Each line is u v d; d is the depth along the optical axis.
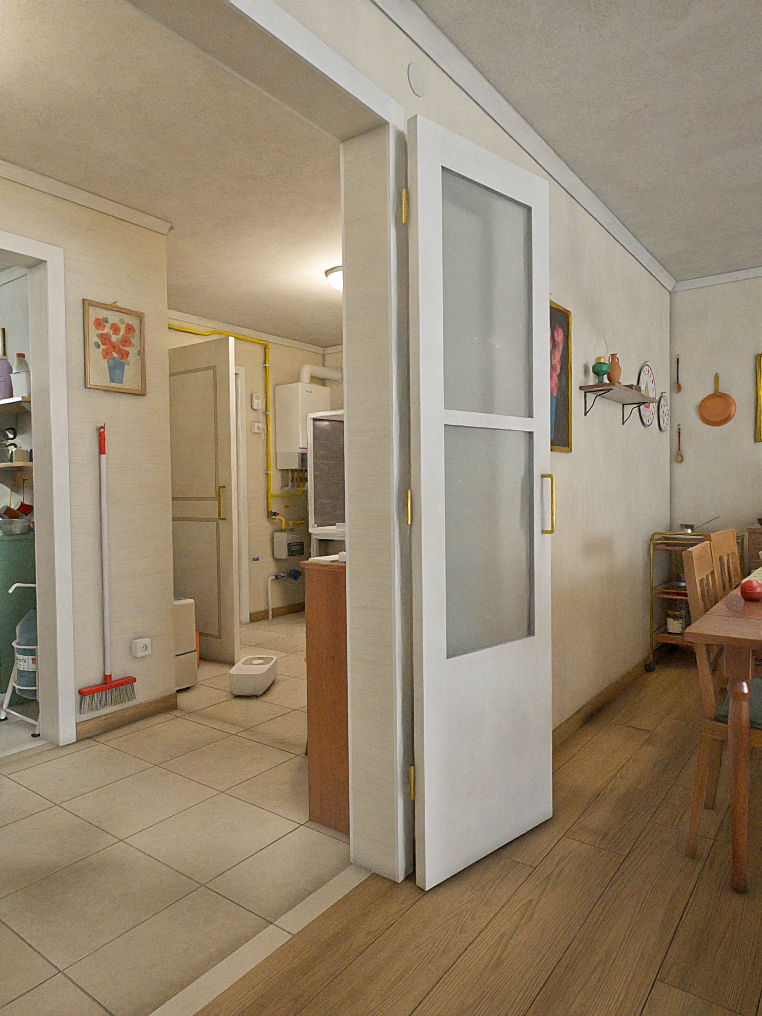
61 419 2.815
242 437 5.332
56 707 2.827
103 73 2.064
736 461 4.112
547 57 2.015
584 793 2.325
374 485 1.821
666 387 4.256
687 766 2.537
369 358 1.819
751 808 2.202
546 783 2.127
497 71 2.079
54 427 2.791
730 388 4.120
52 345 2.782
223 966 1.501
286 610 5.753
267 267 3.877
